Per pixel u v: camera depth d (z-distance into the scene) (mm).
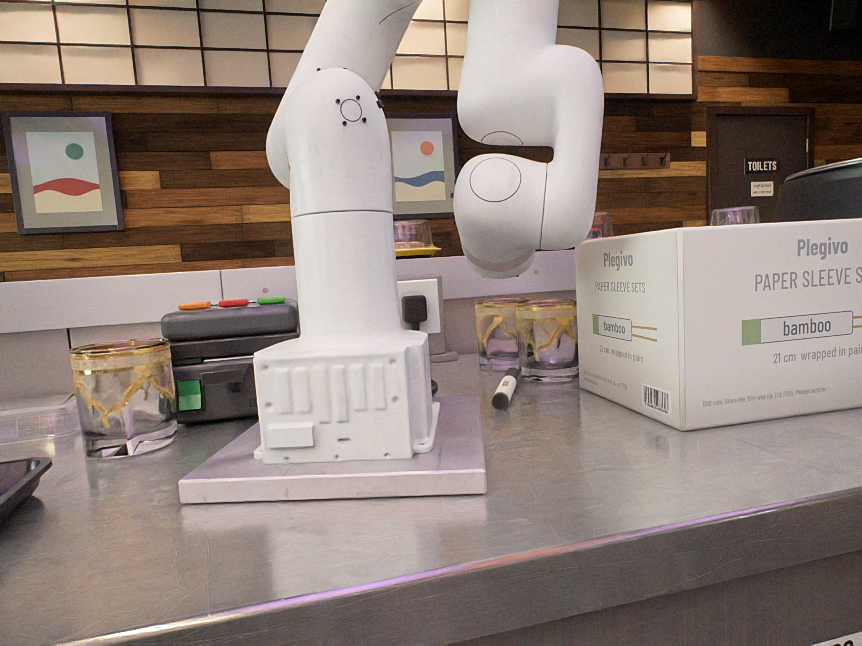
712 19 3661
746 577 318
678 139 3680
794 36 3828
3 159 2767
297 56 3006
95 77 2783
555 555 273
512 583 268
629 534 284
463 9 3204
